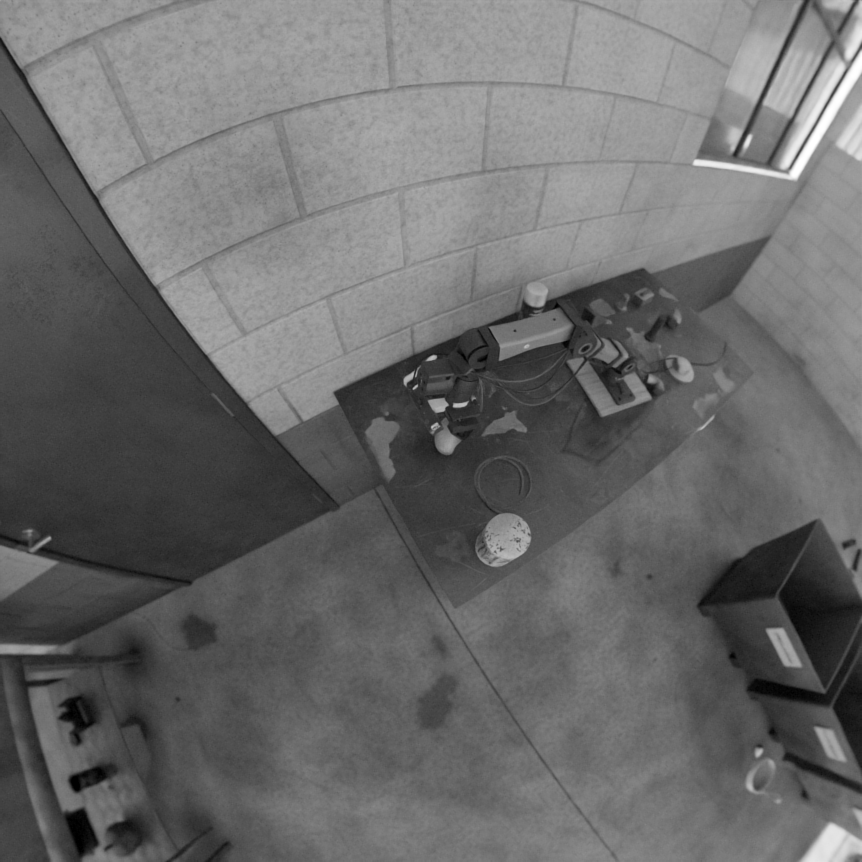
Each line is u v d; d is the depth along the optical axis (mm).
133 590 1240
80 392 497
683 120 635
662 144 702
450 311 966
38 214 240
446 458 882
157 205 361
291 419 981
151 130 267
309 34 262
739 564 1374
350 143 448
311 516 1637
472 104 464
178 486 910
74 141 208
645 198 901
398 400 963
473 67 396
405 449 895
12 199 198
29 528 604
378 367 1006
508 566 757
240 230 481
